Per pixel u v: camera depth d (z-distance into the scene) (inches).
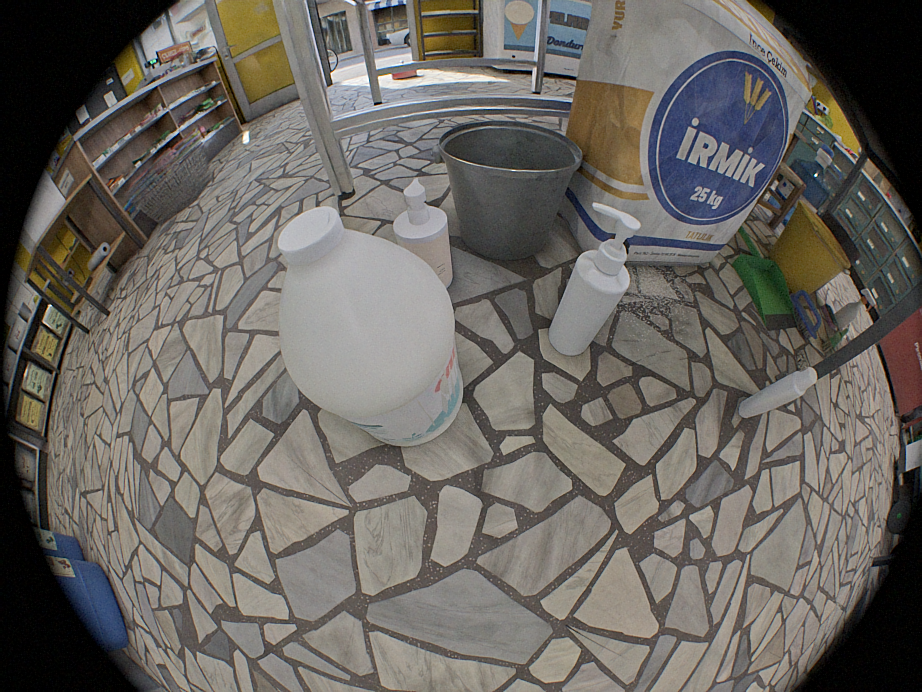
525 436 14.59
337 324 6.05
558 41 43.88
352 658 8.93
